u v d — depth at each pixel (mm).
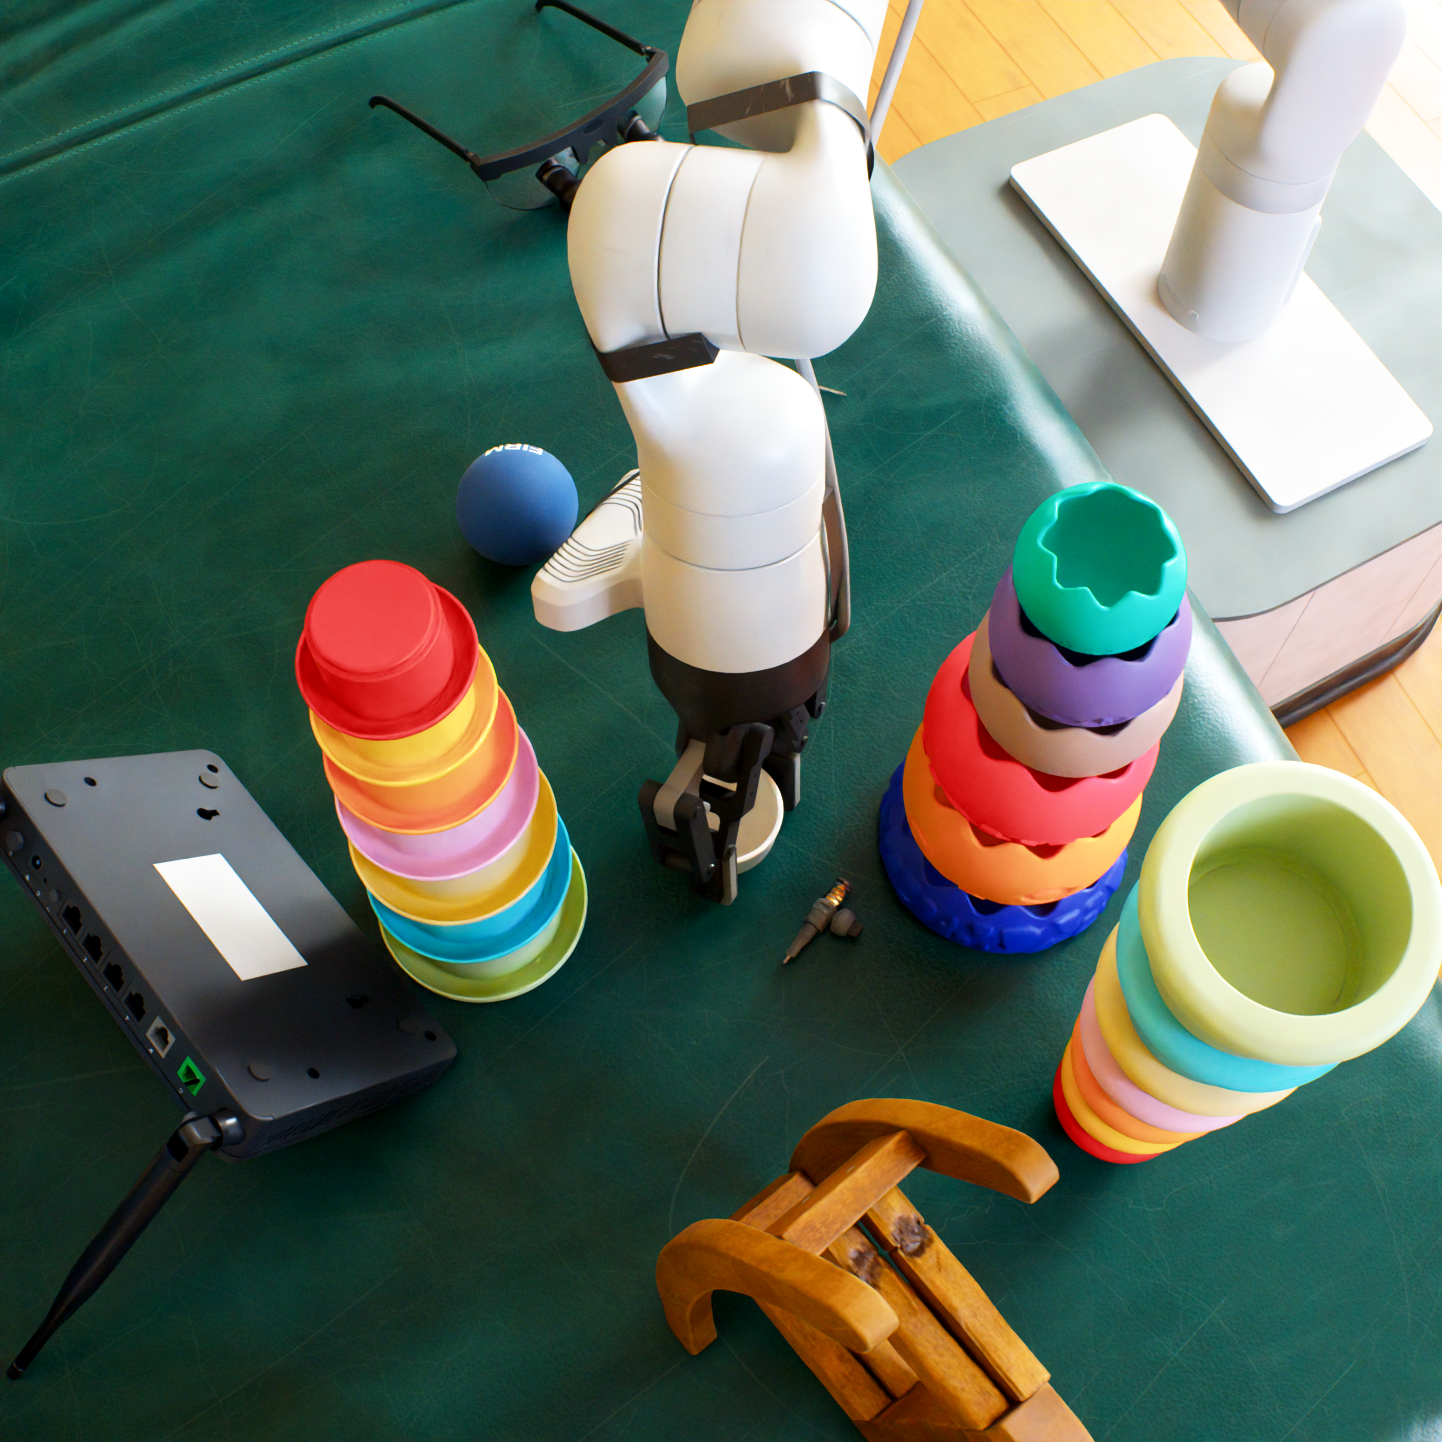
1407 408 1191
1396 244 1272
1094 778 681
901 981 809
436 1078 778
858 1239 577
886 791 852
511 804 694
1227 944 563
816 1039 798
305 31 1091
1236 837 563
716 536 638
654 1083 791
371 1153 776
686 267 558
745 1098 787
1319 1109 777
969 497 926
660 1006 806
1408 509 1165
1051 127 1320
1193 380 1200
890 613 896
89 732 871
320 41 1087
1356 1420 713
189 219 1023
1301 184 1062
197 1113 655
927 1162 581
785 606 666
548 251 1001
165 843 765
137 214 1025
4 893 831
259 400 960
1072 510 617
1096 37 1778
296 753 864
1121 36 1779
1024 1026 798
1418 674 1442
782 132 599
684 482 625
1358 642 1336
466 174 1029
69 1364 730
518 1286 751
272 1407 725
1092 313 1238
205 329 983
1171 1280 745
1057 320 1235
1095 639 585
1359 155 1313
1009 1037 796
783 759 811
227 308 990
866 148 631
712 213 553
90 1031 800
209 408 958
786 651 683
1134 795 702
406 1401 727
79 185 1036
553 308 985
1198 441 1189
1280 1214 756
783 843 840
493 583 905
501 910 716
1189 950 510
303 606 901
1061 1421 561
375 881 728
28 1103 784
